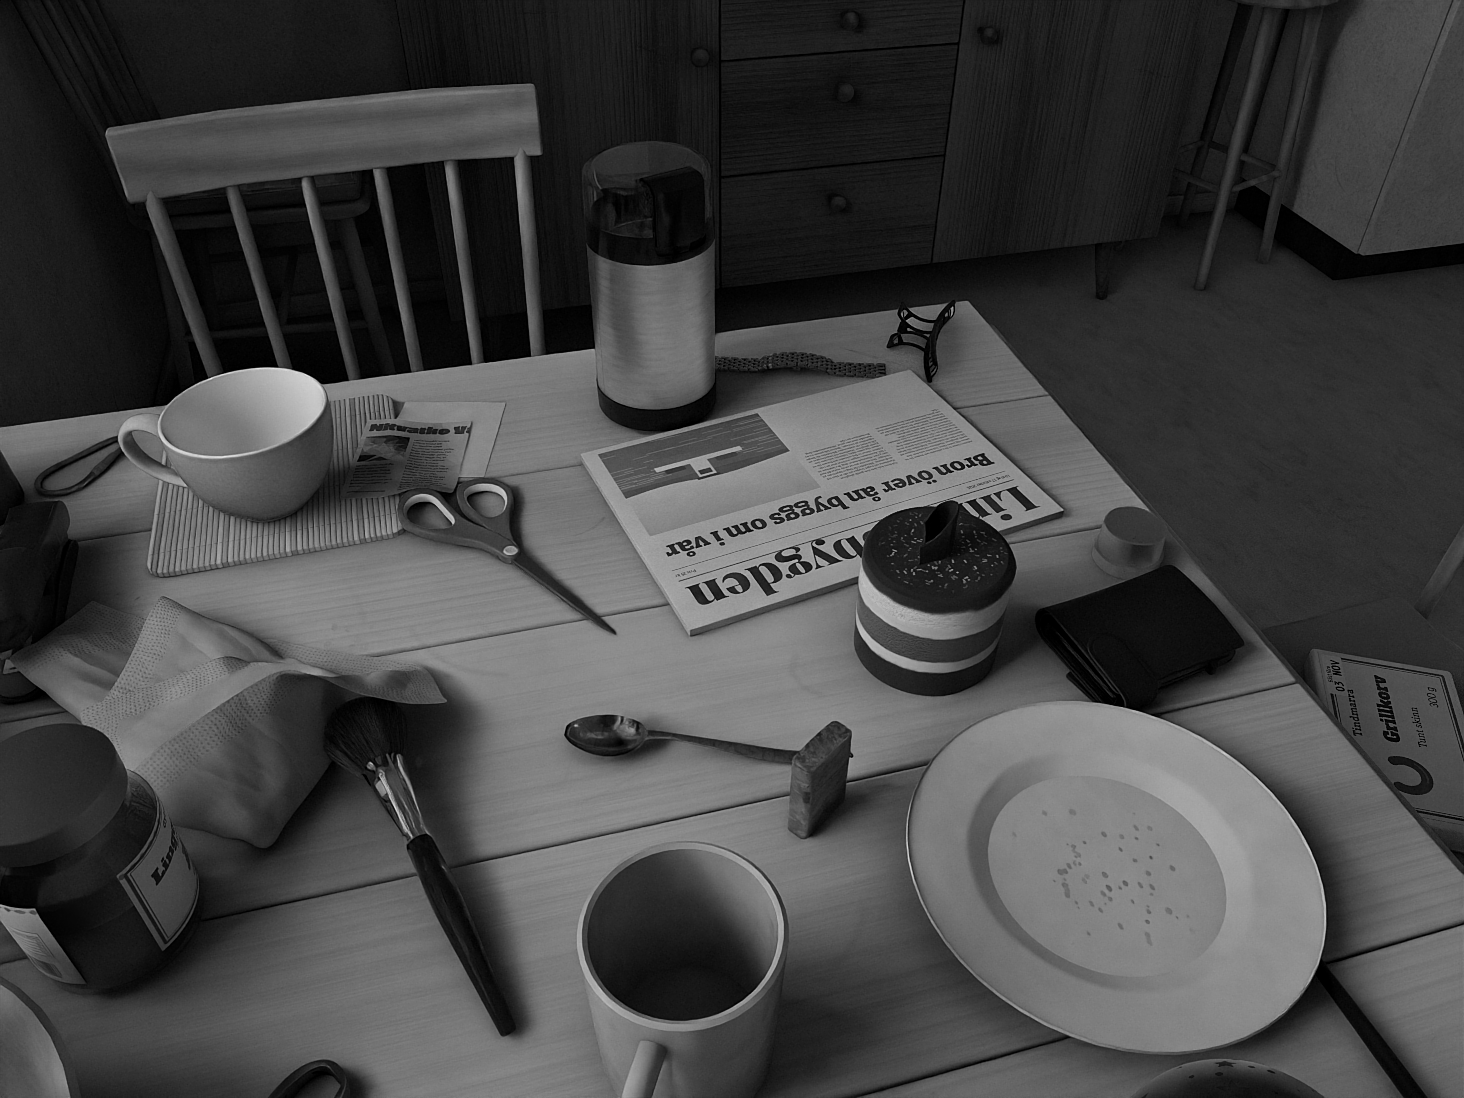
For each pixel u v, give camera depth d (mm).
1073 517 788
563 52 1868
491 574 738
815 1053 500
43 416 1561
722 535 760
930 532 640
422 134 1139
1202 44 2162
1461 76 2303
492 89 1127
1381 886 566
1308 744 635
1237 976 513
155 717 624
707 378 853
